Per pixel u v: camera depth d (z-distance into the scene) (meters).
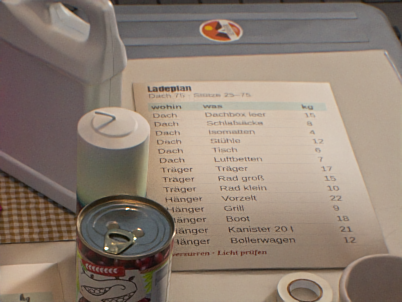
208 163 1.110
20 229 1.027
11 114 1.031
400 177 1.113
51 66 0.955
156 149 1.125
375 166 1.125
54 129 1.001
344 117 1.184
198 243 1.023
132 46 2.103
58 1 0.934
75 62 0.936
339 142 1.148
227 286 0.988
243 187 1.085
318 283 0.983
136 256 0.844
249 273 1.001
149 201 0.894
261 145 1.135
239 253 1.015
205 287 0.985
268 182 1.092
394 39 2.181
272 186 1.088
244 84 1.214
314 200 1.076
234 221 1.047
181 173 1.097
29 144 1.036
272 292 0.985
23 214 1.042
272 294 0.983
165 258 0.866
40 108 0.998
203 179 1.091
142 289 0.870
